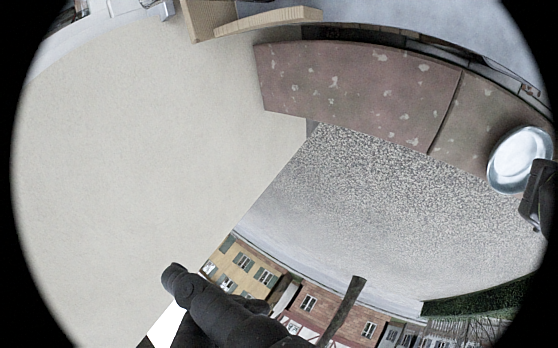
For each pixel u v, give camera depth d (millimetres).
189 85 322
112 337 177
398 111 322
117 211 247
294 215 2985
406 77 260
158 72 245
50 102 77
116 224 246
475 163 246
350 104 389
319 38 749
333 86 380
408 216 1401
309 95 439
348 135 1255
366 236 2117
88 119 154
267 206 3462
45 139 84
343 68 332
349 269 3645
